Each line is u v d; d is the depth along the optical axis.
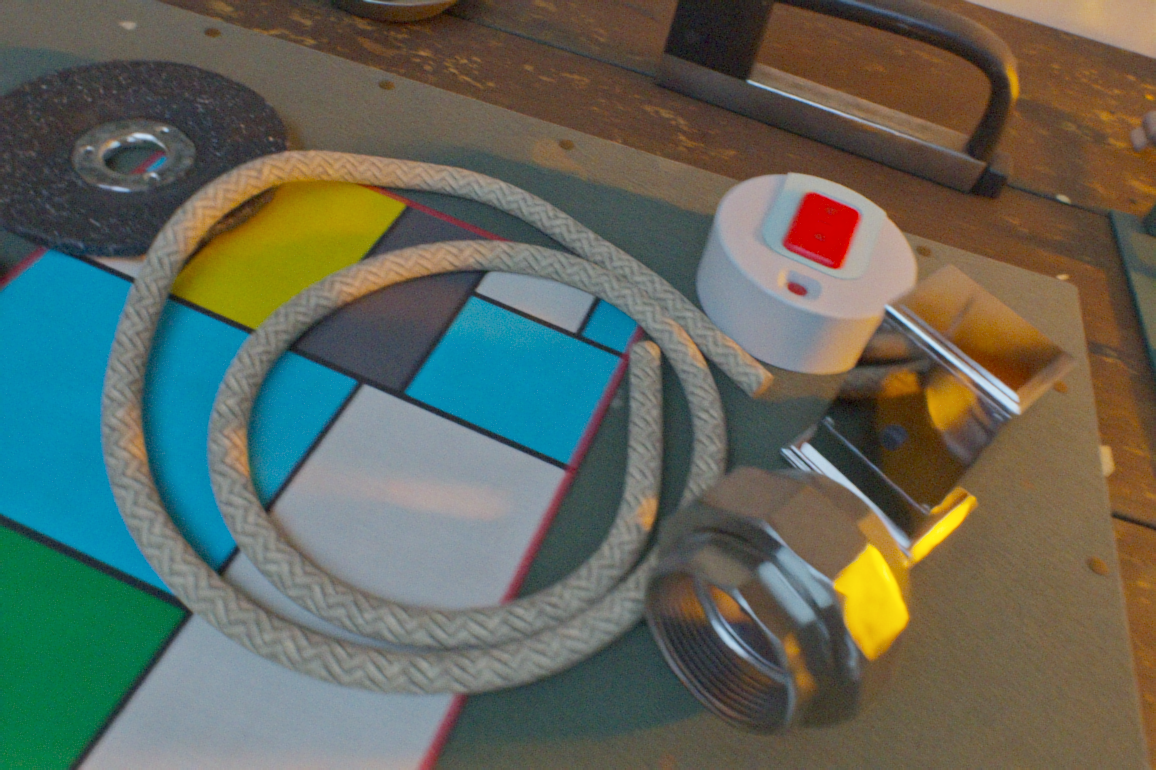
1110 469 0.390
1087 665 0.324
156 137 0.394
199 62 0.443
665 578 0.276
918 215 0.477
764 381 0.367
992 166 0.484
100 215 0.355
